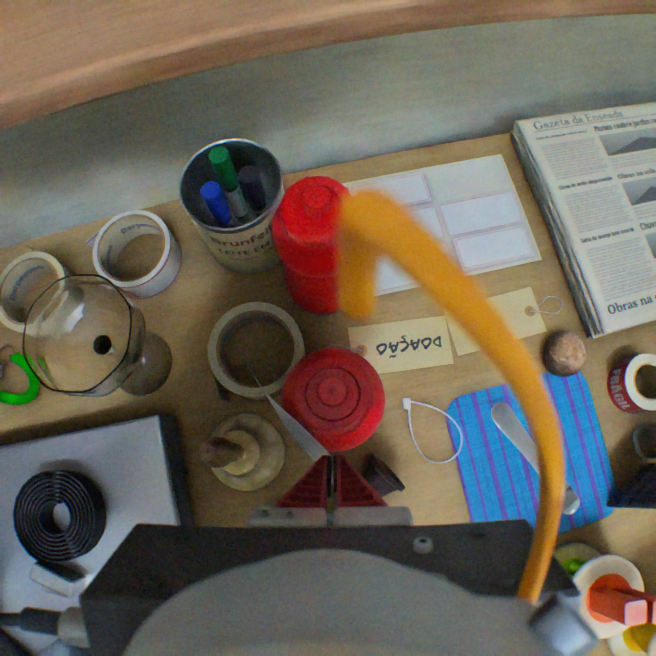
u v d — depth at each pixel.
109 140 0.512
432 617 0.072
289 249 0.392
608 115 0.571
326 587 0.078
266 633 0.067
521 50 0.508
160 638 0.075
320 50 0.460
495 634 0.069
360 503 0.187
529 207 0.583
